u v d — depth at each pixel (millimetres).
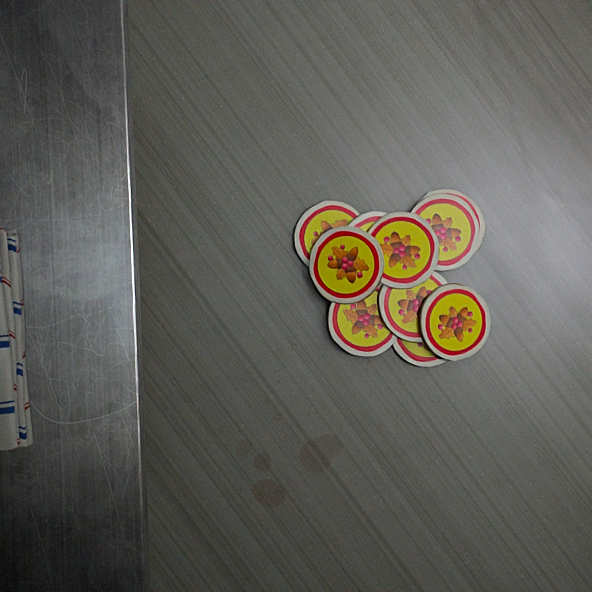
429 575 1171
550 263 1171
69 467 971
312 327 1171
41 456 971
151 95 1171
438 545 1171
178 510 1171
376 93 1171
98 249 971
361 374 1171
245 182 1171
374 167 1171
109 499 971
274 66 1171
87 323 971
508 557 1171
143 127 1171
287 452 1171
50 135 971
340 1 1171
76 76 971
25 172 971
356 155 1171
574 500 1171
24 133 971
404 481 1171
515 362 1171
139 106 1171
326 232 1148
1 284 917
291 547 1171
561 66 1171
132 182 979
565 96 1171
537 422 1171
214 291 1171
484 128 1171
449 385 1171
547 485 1171
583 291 1171
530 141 1171
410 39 1171
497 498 1171
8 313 926
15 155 971
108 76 971
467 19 1171
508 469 1171
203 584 1171
